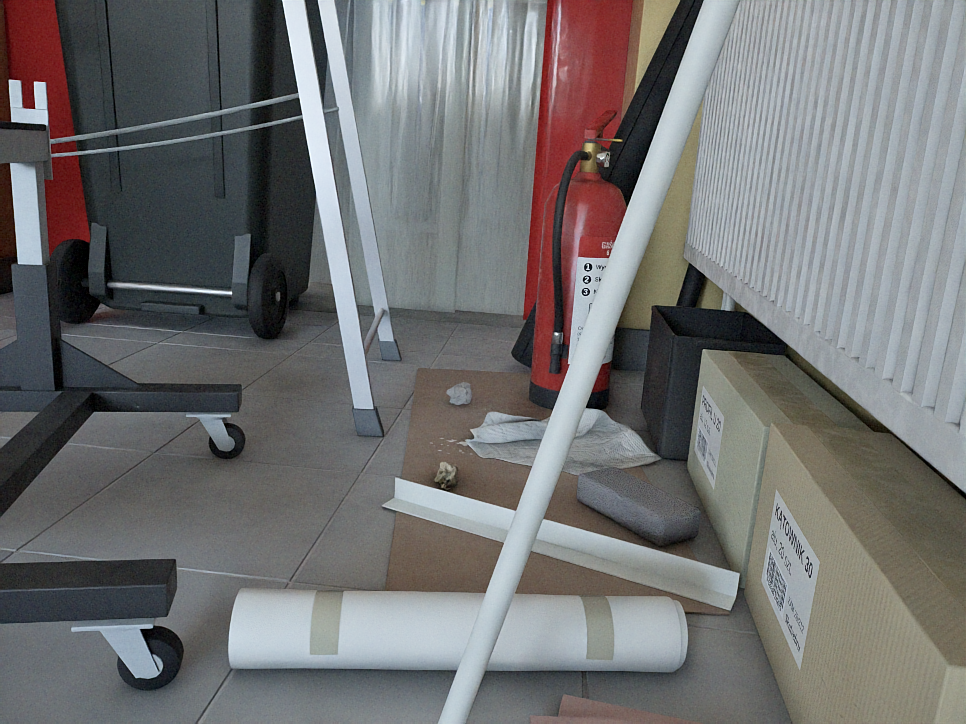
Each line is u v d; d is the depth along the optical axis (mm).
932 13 552
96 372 1113
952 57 525
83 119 1800
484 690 701
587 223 1397
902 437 540
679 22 1549
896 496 659
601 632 713
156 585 639
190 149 1802
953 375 480
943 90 531
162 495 1041
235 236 1855
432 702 682
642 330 1790
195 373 1583
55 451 950
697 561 885
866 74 665
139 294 1916
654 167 394
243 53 1730
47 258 1073
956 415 480
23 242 1044
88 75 1769
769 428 853
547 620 714
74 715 641
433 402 1485
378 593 728
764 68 1030
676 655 717
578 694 704
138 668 662
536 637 707
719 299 1764
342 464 1178
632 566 922
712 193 1306
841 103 724
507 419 1330
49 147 1055
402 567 893
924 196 547
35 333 1069
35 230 1043
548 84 2048
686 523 987
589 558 935
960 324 477
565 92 2048
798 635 685
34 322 1066
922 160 547
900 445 788
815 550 662
